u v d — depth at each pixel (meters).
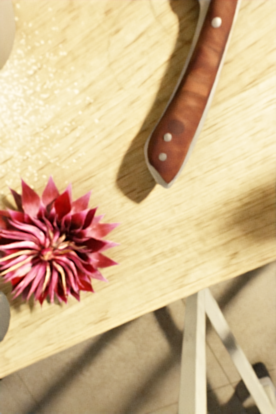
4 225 0.278
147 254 0.284
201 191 0.265
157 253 0.282
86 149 0.269
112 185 0.273
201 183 0.264
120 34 0.246
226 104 0.248
